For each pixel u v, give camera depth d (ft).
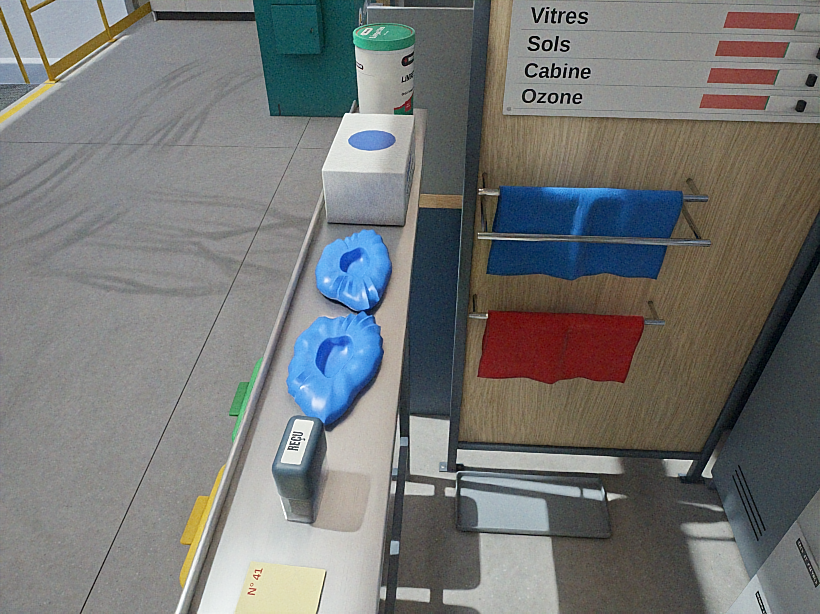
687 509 6.275
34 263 9.633
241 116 14.062
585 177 4.346
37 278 9.330
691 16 3.603
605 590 5.634
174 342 8.224
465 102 4.813
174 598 5.583
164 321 8.554
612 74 3.849
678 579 5.709
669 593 5.608
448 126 4.948
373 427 1.980
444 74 4.682
